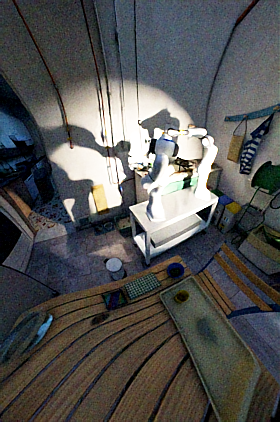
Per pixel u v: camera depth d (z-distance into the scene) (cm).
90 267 152.1
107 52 97.5
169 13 103.8
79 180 163.2
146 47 105.1
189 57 121.7
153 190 114.5
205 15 114.3
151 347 43.7
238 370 41.0
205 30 118.4
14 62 87.3
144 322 50.9
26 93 93.4
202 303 55.0
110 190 190.3
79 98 106.3
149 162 182.0
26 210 233.6
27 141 325.1
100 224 216.9
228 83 132.4
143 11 97.7
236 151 141.9
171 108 148.4
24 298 84.3
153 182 101.0
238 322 92.4
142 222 118.4
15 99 337.6
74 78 97.5
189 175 163.0
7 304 76.1
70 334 47.9
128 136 155.0
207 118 171.2
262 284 53.9
